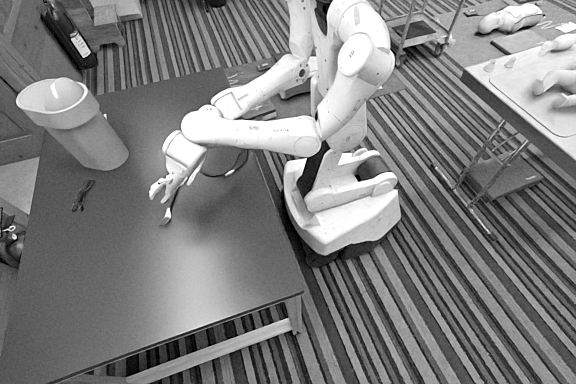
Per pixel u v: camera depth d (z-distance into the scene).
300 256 1.787
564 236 1.784
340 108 0.764
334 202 1.506
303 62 1.079
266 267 0.943
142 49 3.125
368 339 1.520
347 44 0.695
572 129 1.257
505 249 1.754
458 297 1.615
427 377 1.420
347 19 0.707
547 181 2.003
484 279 1.663
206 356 1.310
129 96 1.449
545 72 1.468
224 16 3.438
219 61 2.946
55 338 0.853
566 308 1.566
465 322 1.545
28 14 2.194
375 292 1.650
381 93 2.566
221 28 3.294
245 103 1.013
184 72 2.870
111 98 1.446
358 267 1.733
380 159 1.581
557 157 1.240
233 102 1.001
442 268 1.708
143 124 1.335
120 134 1.305
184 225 1.039
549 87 1.354
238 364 1.484
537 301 1.589
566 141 1.231
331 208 1.614
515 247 1.758
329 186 1.455
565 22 3.010
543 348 1.470
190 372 1.474
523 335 1.503
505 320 1.543
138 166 1.199
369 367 1.452
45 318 0.885
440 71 2.706
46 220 1.075
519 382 1.398
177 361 1.305
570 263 1.694
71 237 1.032
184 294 0.906
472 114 2.384
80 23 2.899
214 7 3.557
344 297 1.642
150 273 0.947
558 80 1.353
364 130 1.136
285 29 3.224
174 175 0.866
